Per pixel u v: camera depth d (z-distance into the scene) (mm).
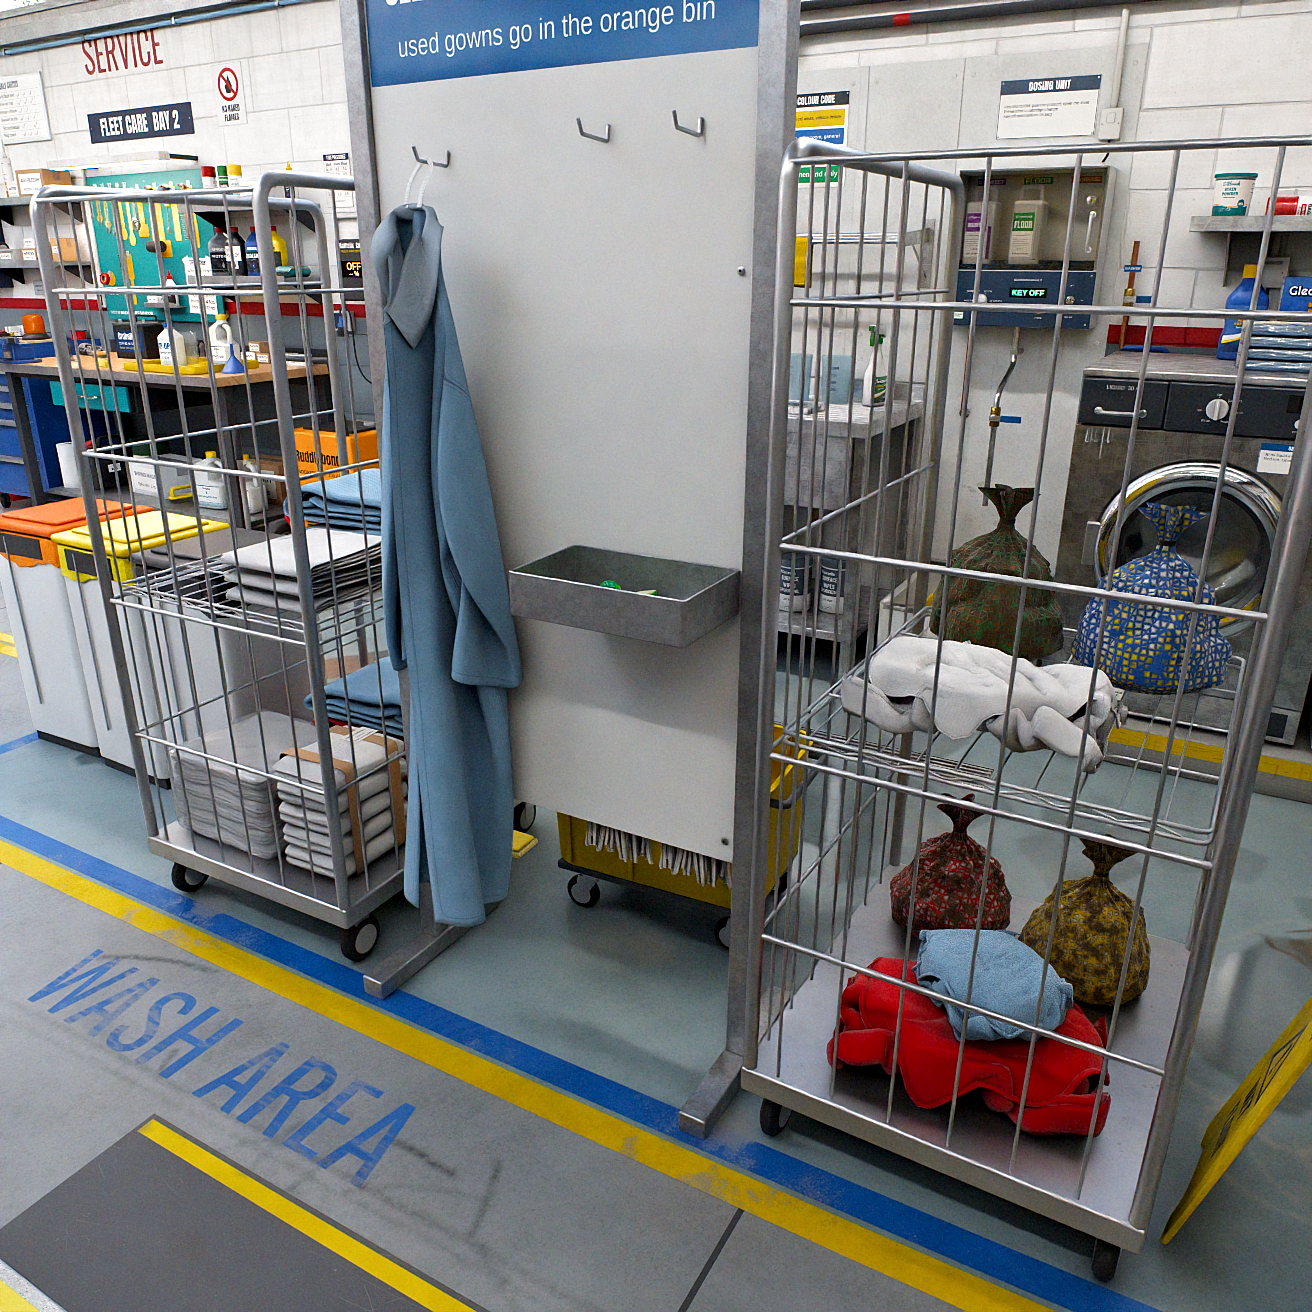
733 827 1714
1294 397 2564
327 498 2256
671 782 1750
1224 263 3119
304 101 4633
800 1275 1487
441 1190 1625
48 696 3050
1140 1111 1558
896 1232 1553
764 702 1419
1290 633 2734
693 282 1456
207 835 2304
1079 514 2907
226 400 4545
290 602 1933
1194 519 1517
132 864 2507
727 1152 1696
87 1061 1884
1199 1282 1471
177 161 5132
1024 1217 1577
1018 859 2533
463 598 1687
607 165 1465
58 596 2866
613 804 1829
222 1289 1457
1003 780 2920
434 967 2144
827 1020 1751
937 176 1603
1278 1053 1527
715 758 1690
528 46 1468
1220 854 1165
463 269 1640
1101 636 1169
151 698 2758
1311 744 2798
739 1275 1487
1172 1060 1270
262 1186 1623
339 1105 1789
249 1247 1521
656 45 1377
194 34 4829
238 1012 2012
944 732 1371
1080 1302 1444
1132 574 1558
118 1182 1628
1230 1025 1975
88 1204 1588
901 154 1122
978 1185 1478
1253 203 3037
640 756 1766
